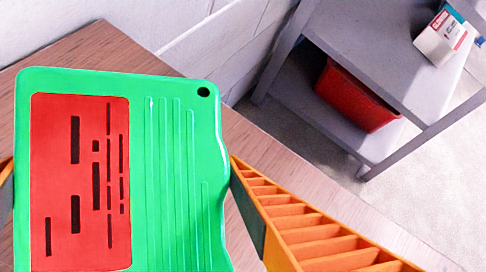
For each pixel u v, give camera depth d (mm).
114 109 129
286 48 945
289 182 346
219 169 149
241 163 166
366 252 117
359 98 1101
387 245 386
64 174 118
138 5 338
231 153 322
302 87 1160
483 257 1530
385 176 1379
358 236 125
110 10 307
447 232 1460
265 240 121
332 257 109
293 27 887
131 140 131
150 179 133
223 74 769
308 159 1201
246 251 296
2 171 111
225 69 756
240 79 947
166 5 382
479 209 1643
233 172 154
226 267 147
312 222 133
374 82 948
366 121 1201
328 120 1172
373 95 1342
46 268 113
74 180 120
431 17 1268
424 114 1018
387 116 1145
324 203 360
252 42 796
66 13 264
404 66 1053
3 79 238
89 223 121
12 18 225
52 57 262
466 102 905
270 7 730
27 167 113
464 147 1764
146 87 135
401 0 1193
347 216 370
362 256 116
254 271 293
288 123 1209
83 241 120
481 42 2288
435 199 1495
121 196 128
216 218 146
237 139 330
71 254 117
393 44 1064
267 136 351
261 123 1147
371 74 950
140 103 134
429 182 1514
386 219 399
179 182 139
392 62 1026
